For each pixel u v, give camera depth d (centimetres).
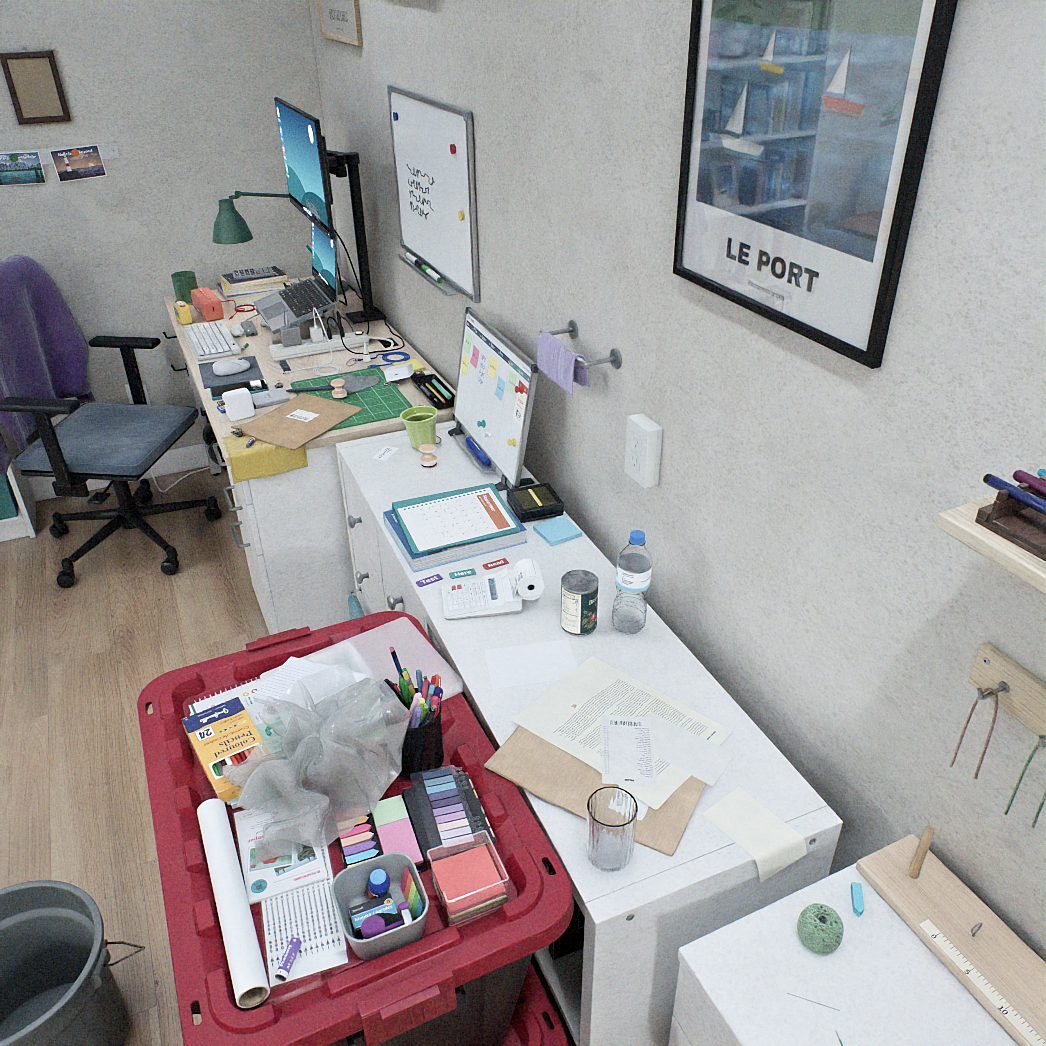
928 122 94.5
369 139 280.9
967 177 92.7
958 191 94.0
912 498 110.0
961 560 105.3
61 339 301.8
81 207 307.5
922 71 92.4
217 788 126.4
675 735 138.2
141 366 341.6
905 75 95.4
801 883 128.9
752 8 113.6
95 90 293.1
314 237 294.4
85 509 342.4
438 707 127.7
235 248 335.6
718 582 155.4
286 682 143.8
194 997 102.6
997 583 101.4
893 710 122.3
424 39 219.5
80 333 308.1
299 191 282.3
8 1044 143.3
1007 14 84.7
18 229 302.7
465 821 122.6
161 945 189.7
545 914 111.1
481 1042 128.2
